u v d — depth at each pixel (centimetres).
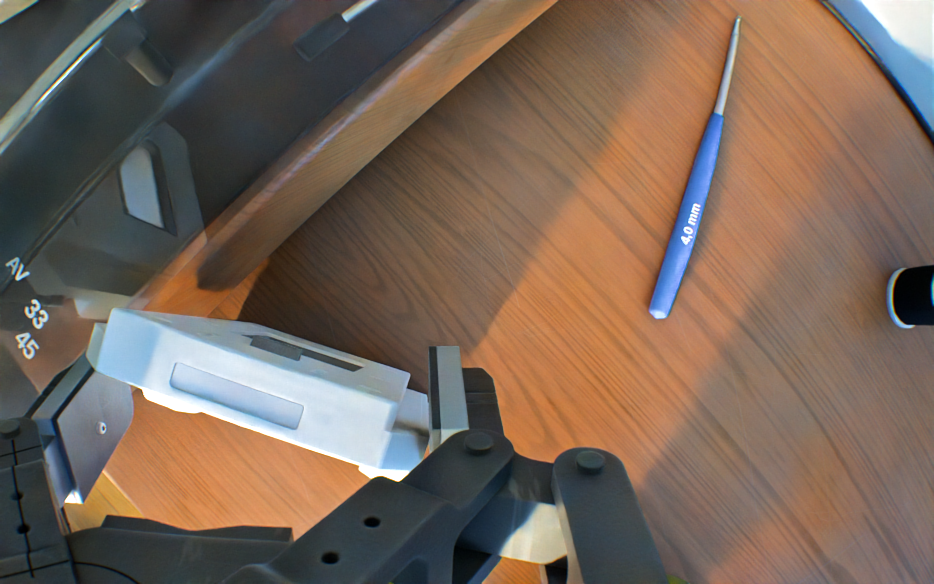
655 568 8.9
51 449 12.6
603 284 26.7
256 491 26.7
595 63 27.0
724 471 26.3
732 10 26.9
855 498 26.1
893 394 26.2
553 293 26.7
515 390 26.6
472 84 27.0
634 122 26.8
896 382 26.3
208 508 26.7
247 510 26.6
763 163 26.7
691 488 26.3
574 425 26.5
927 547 25.9
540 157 26.9
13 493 9.5
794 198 26.6
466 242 26.8
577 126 26.9
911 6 23.7
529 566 26.4
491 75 27.0
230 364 13.9
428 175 26.9
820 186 26.6
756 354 26.5
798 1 26.9
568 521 10.0
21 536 8.6
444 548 10.2
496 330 26.7
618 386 26.5
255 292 26.9
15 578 7.4
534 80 27.0
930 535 25.9
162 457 26.8
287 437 13.8
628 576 8.8
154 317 15.3
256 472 26.7
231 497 26.7
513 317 26.7
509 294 26.7
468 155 26.9
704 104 26.8
